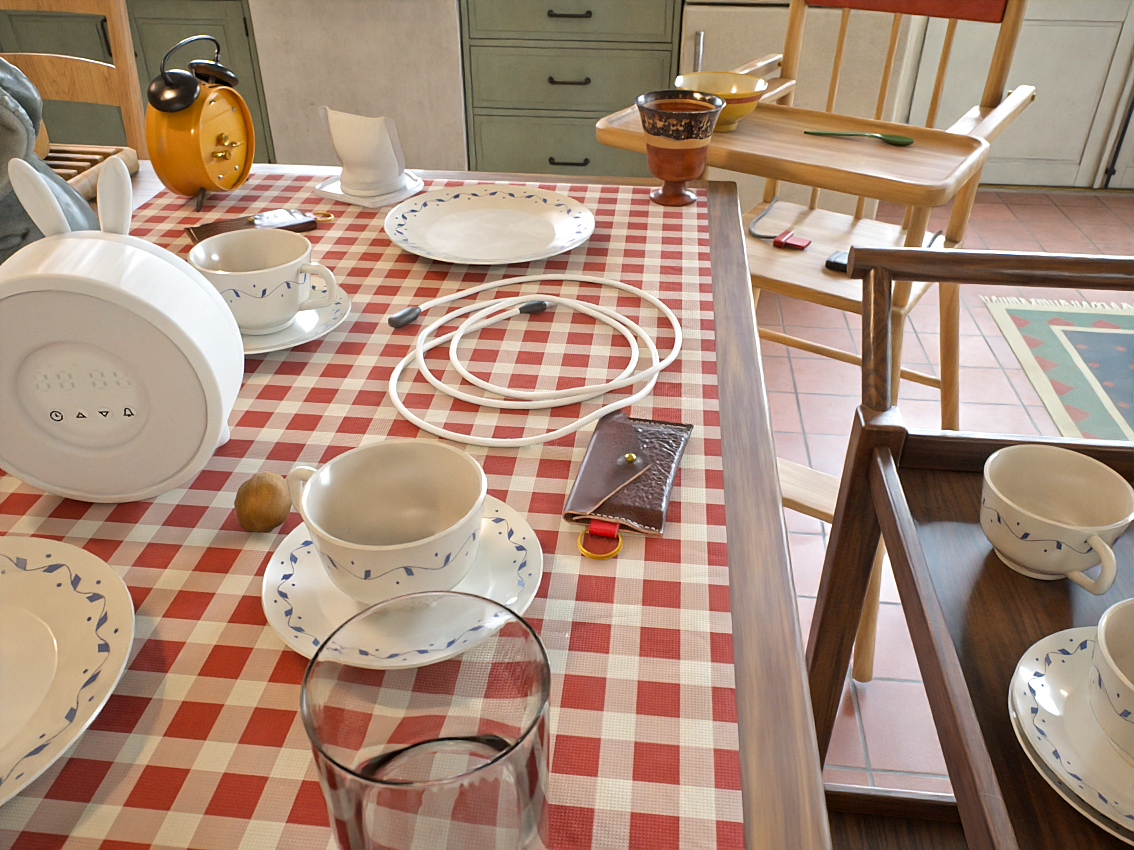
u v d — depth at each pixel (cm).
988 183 324.8
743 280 79.7
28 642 43.3
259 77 267.4
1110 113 308.0
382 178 94.1
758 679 42.8
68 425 50.8
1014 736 48.5
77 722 38.2
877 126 110.9
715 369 66.7
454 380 65.3
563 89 259.9
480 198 92.4
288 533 51.3
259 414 61.6
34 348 47.4
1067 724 47.1
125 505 53.4
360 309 74.7
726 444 58.8
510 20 251.4
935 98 130.4
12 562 47.0
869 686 137.6
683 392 64.0
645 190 98.7
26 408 49.7
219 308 52.3
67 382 49.4
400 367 66.0
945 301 142.2
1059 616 55.8
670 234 88.3
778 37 241.5
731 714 41.0
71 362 48.7
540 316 73.7
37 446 50.5
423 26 253.5
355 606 45.5
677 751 39.4
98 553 49.9
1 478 55.6
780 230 139.9
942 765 126.1
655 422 59.8
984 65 304.2
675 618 45.9
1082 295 250.5
